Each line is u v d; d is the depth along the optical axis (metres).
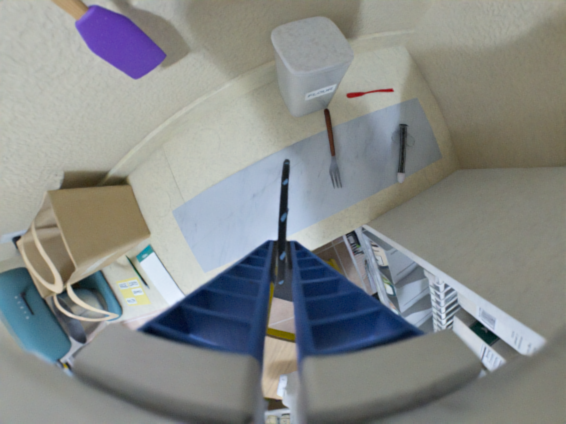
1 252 0.219
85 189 0.285
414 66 0.409
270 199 0.464
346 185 0.460
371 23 0.291
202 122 0.437
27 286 0.234
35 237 0.184
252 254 0.080
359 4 0.224
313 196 0.463
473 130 0.347
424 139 0.440
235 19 0.194
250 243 0.479
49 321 0.255
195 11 0.149
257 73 0.358
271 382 0.523
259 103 0.432
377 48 0.394
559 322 0.051
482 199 0.254
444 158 0.451
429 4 0.229
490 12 0.145
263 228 0.473
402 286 0.431
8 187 0.143
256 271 0.065
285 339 0.496
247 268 0.065
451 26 0.231
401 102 0.426
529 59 0.136
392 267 0.450
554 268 0.079
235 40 0.241
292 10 0.213
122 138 0.310
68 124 0.169
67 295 0.342
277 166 0.453
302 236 0.480
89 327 0.355
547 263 0.087
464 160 0.430
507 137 0.255
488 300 0.111
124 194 0.418
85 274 0.364
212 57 0.258
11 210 0.177
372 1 0.218
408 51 0.401
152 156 0.447
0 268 0.229
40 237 0.274
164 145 0.443
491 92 0.242
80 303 0.232
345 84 0.424
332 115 0.438
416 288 0.469
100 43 0.087
